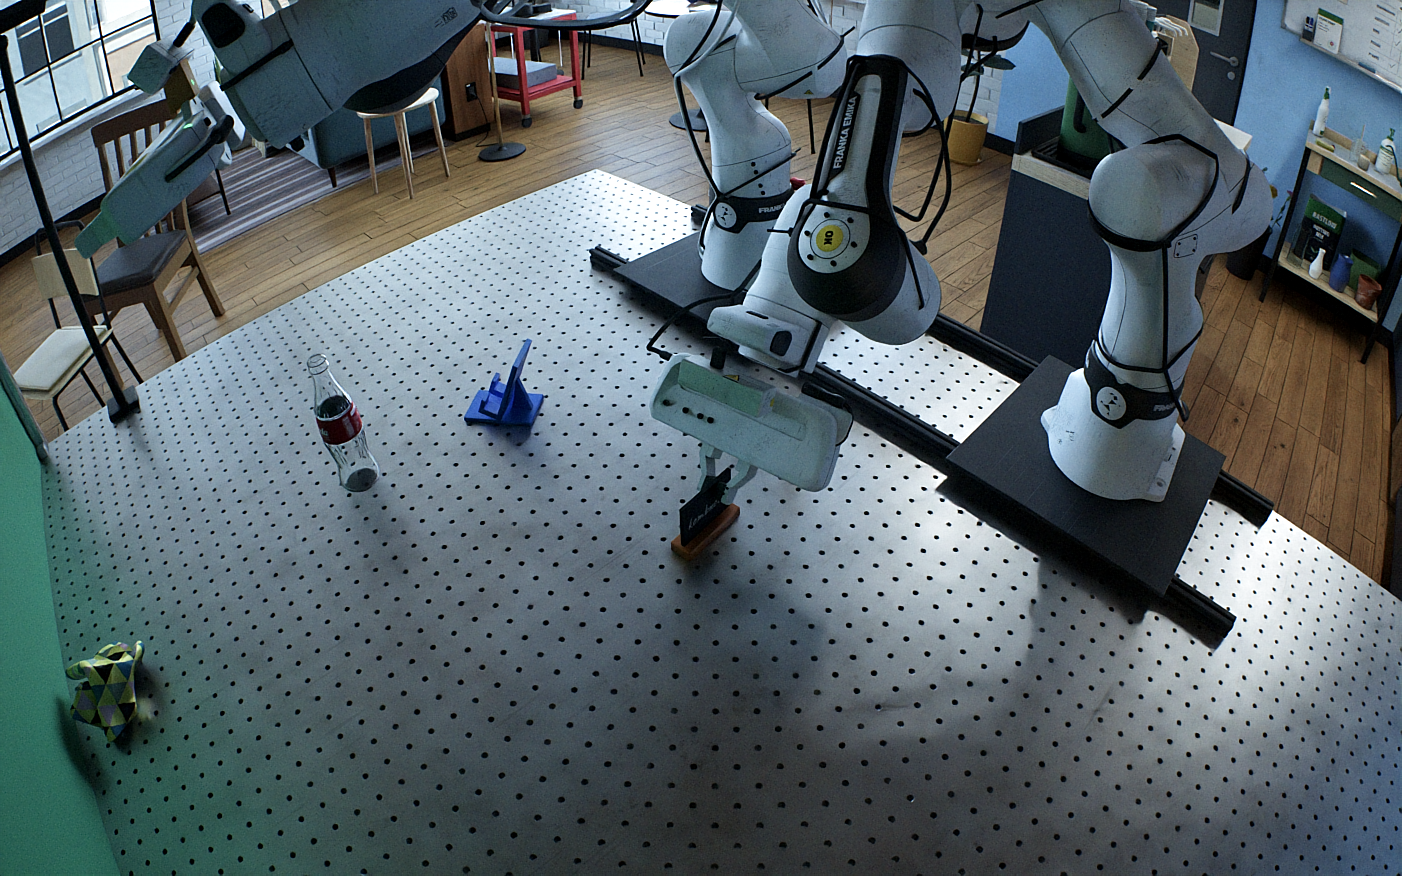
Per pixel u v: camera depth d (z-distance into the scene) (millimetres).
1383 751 500
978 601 708
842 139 610
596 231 1302
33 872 305
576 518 800
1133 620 676
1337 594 666
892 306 615
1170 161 537
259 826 518
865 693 639
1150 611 682
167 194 337
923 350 1024
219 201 3980
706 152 3977
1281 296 3013
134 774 531
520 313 1104
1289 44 2460
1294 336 2743
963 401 941
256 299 2966
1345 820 459
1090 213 604
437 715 621
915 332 680
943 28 649
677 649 679
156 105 2260
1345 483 2010
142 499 813
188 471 854
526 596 723
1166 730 578
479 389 969
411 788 565
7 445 721
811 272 589
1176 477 791
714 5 3932
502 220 1354
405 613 704
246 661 647
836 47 845
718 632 692
